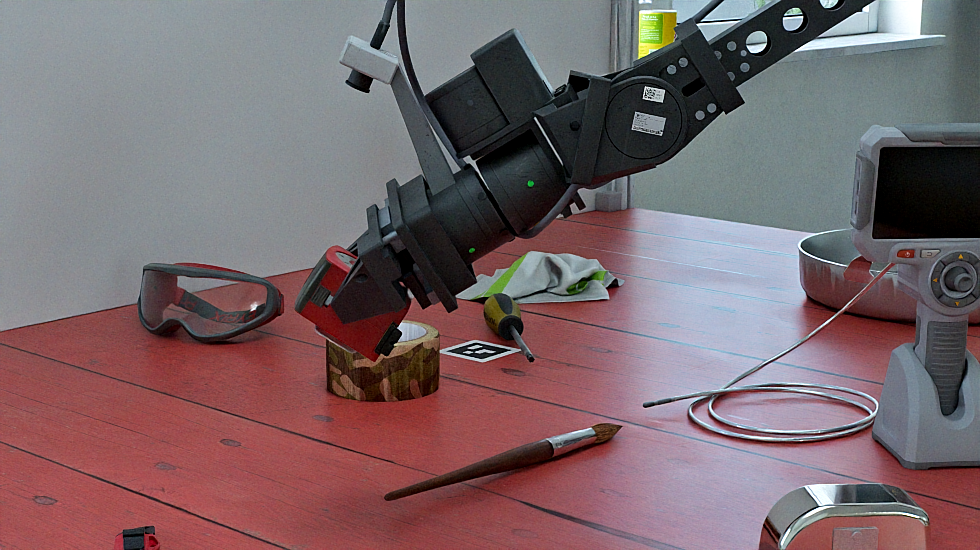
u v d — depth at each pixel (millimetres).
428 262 1033
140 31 1735
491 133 1044
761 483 1218
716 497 1187
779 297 1832
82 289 1726
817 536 927
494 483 1215
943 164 1219
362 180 2018
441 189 1064
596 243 2139
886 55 4100
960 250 1239
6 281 1654
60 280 1703
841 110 3962
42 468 1241
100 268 1740
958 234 1238
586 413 1391
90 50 1691
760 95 3666
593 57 2334
